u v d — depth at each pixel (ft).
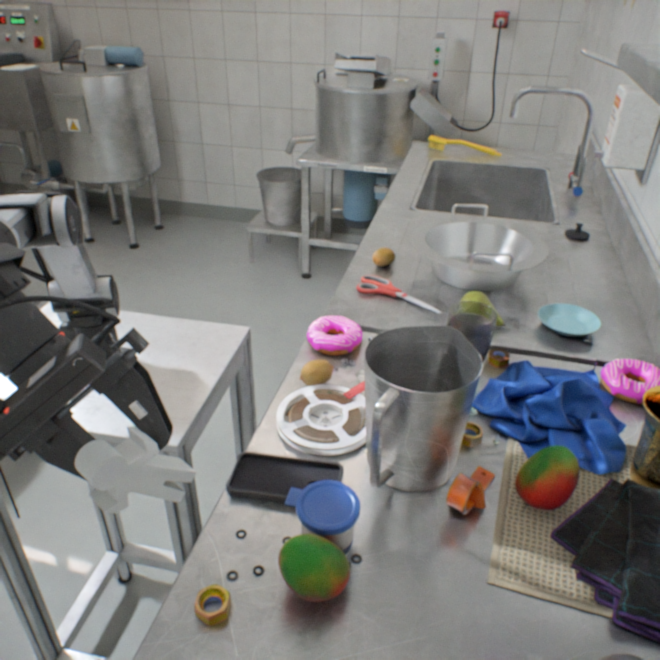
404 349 2.754
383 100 8.955
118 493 1.612
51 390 1.415
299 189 10.621
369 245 4.934
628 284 4.353
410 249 4.874
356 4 10.242
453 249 4.746
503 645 2.053
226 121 11.931
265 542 2.407
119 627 5.098
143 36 11.482
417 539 2.427
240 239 12.202
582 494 2.630
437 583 2.256
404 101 9.156
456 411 2.384
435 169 7.161
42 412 1.432
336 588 2.095
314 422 3.026
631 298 4.196
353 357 3.537
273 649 2.033
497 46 9.366
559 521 2.501
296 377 3.362
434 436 2.429
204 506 6.235
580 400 3.054
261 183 10.573
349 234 12.482
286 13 10.606
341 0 10.270
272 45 10.950
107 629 5.082
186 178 12.826
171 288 10.357
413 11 10.072
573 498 2.609
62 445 1.664
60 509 6.183
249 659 2.003
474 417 3.081
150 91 10.978
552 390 3.027
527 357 3.555
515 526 2.477
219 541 2.409
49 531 5.944
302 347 3.623
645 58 1.803
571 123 8.836
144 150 10.994
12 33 11.517
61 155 10.907
